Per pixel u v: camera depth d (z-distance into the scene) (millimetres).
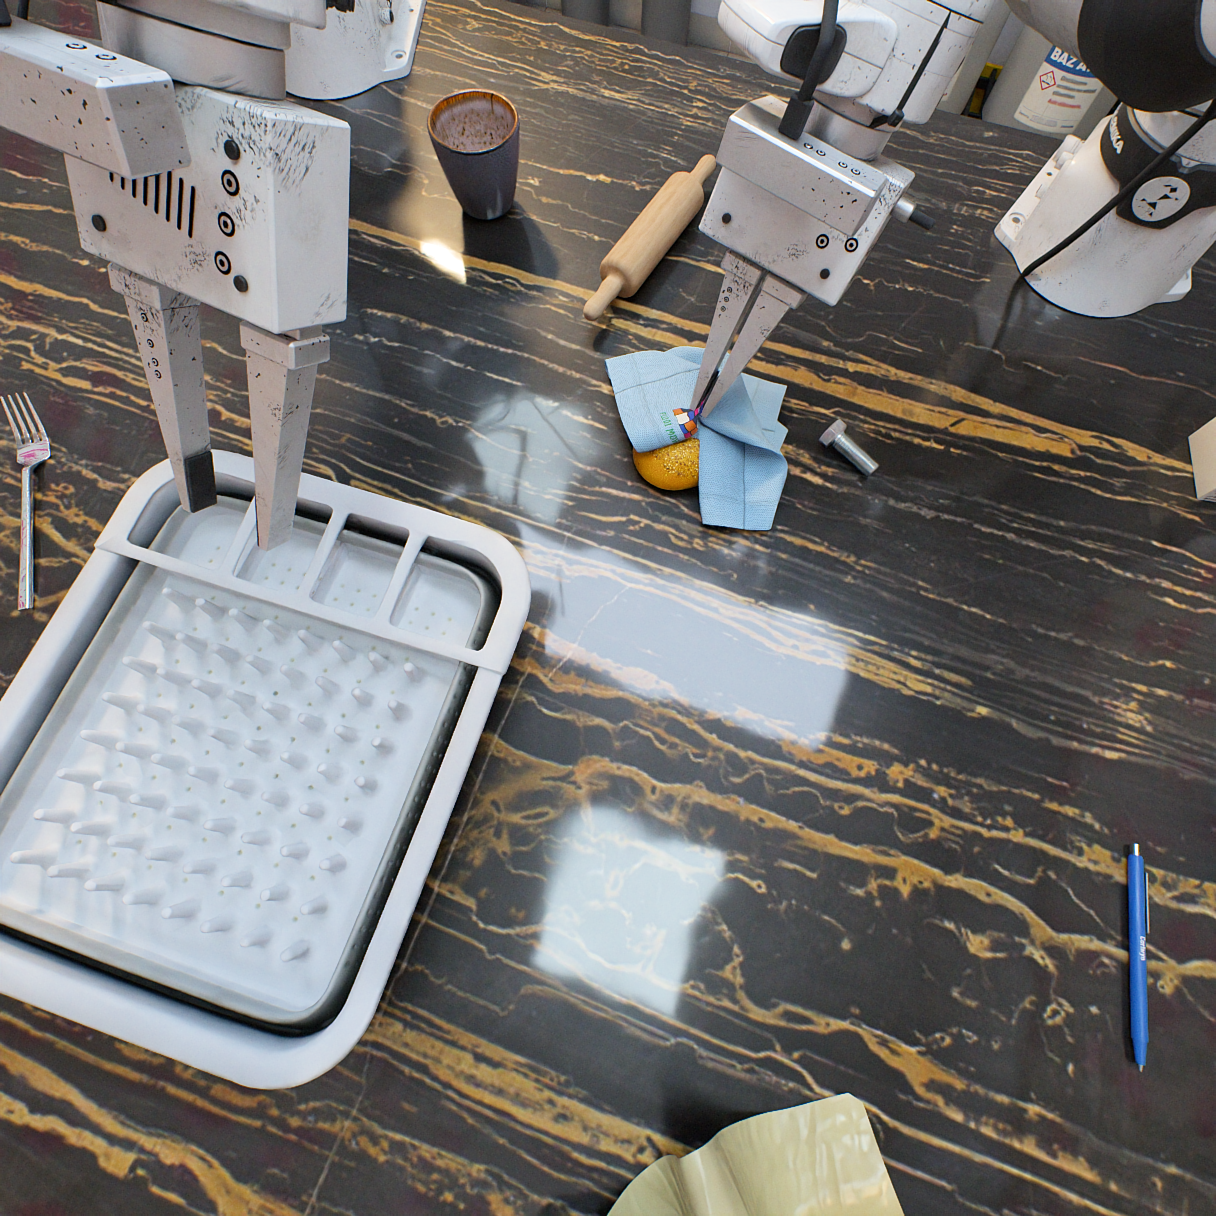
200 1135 434
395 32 787
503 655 466
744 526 578
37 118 210
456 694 471
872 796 507
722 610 557
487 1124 437
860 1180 415
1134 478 601
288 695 490
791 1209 411
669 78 778
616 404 626
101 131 203
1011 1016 459
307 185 259
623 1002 461
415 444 610
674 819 501
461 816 501
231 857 453
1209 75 297
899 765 515
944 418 622
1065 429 618
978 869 490
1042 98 1635
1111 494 596
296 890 446
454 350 646
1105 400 629
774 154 371
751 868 490
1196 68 294
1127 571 571
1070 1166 431
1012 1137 436
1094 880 488
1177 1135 437
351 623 479
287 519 363
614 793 507
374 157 733
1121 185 576
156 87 206
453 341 649
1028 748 520
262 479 338
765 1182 413
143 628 476
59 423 616
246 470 511
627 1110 440
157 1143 433
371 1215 421
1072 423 621
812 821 501
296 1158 430
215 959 435
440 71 780
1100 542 580
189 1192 424
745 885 486
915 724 526
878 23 338
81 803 465
